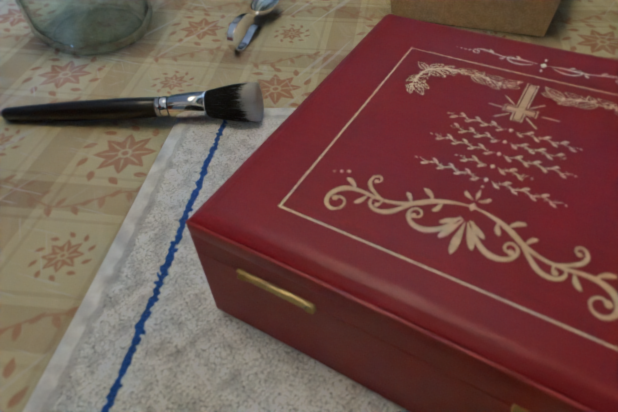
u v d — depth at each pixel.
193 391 0.230
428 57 0.278
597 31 0.445
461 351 0.164
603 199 0.201
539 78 0.260
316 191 0.209
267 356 0.239
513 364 0.159
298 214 0.200
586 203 0.199
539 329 0.163
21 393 0.238
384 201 0.204
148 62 0.436
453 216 0.197
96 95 0.403
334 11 0.492
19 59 0.442
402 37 0.294
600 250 0.184
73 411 0.227
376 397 0.225
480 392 0.176
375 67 0.273
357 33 0.461
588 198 0.201
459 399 0.187
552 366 0.155
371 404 0.223
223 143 0.351
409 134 0.233
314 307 0.198
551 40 0.438
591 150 0.221
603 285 0.174
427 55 0.280
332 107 0.249
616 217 0.194
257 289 0.215
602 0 0.482
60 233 0.304
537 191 0.205
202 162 0.338
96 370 0.239
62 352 0.246
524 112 0.241
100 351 0.245
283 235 0.193
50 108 0.368
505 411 0.175
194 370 0.236
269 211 0.202
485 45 0.285
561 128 0.232
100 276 0.276
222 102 0.349
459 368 0.172
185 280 0.271
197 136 0.357
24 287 0.278
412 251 0.185
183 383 0.232
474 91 0.254
